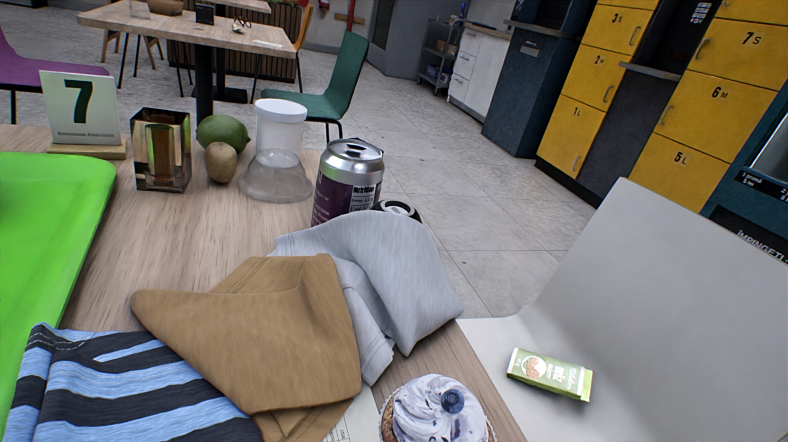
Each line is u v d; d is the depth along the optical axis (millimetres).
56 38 3930
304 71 4937
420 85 5707
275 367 276
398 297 331
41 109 2420
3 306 293
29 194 416
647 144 2437
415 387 247
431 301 346
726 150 2042
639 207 686
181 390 259
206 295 325
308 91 4112
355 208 400
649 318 651
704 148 2139
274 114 557
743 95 1978
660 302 641
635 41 2527
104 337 287
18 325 266
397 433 226
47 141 531
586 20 3056
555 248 2192
